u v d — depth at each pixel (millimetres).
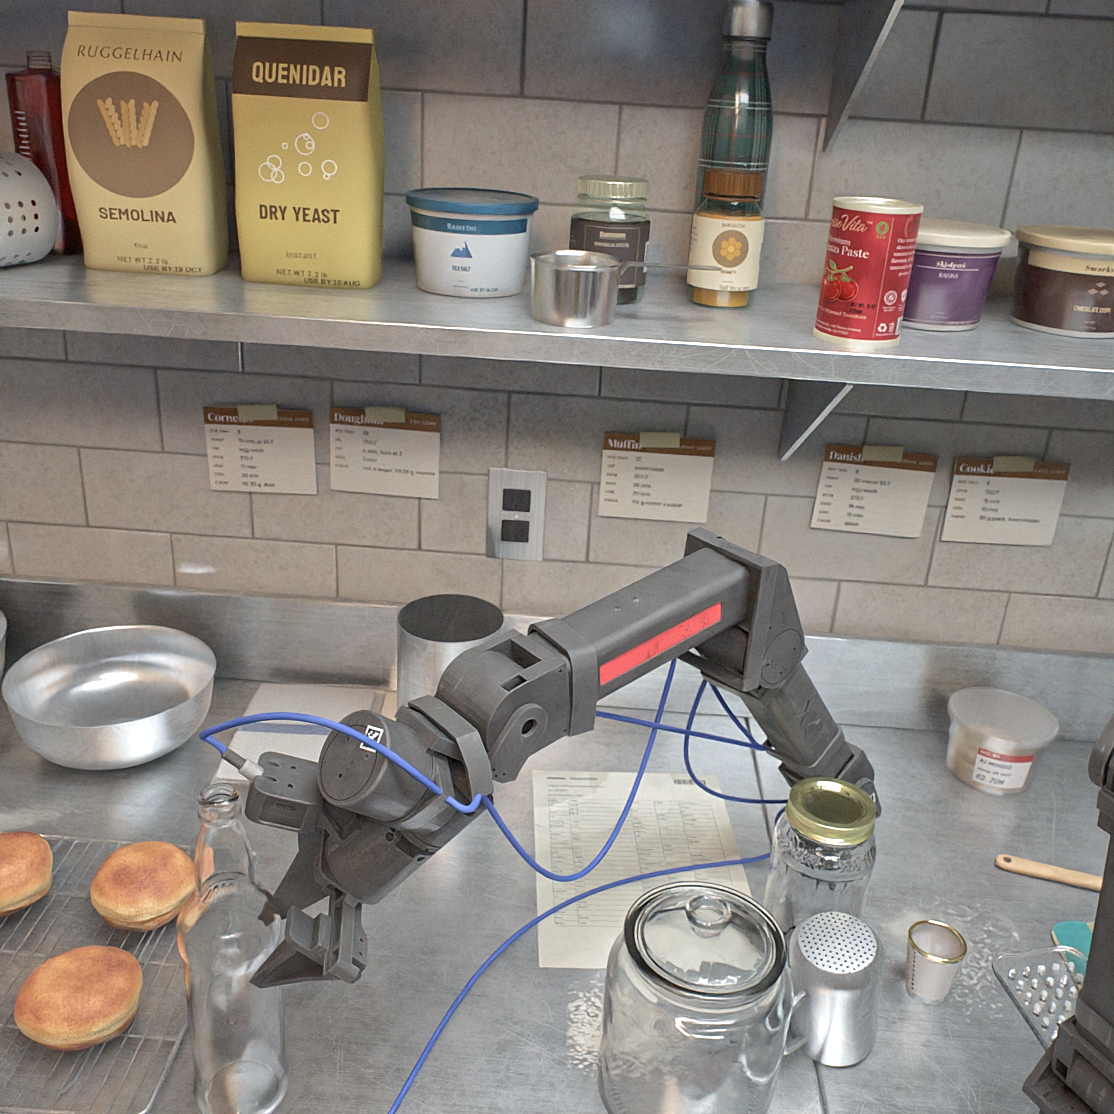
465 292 1024
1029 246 1018
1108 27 1082
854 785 981
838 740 1026
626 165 1155
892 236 894
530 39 1112
